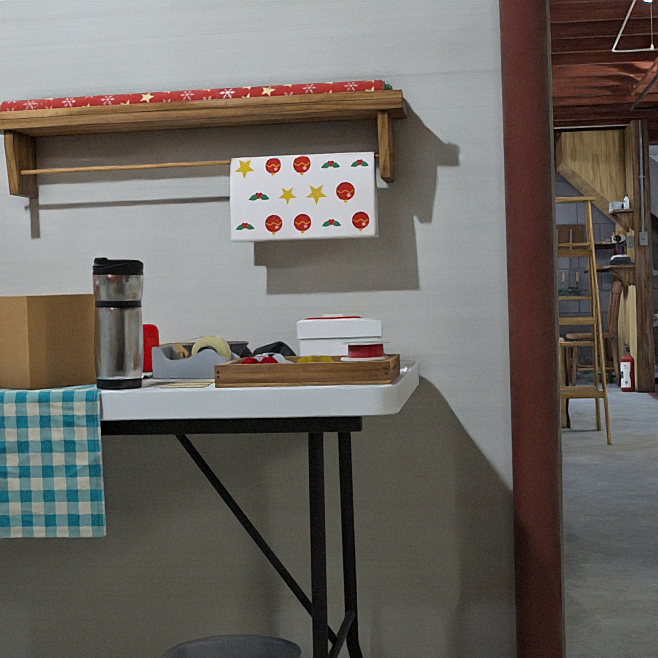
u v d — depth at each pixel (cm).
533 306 229.0
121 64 249.4
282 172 235.4
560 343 714.1
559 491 233.9
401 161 242.6
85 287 252.1
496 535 242.8
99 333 189.5
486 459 242.5
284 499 248.2
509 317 232.7
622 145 1019.8
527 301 229.2
